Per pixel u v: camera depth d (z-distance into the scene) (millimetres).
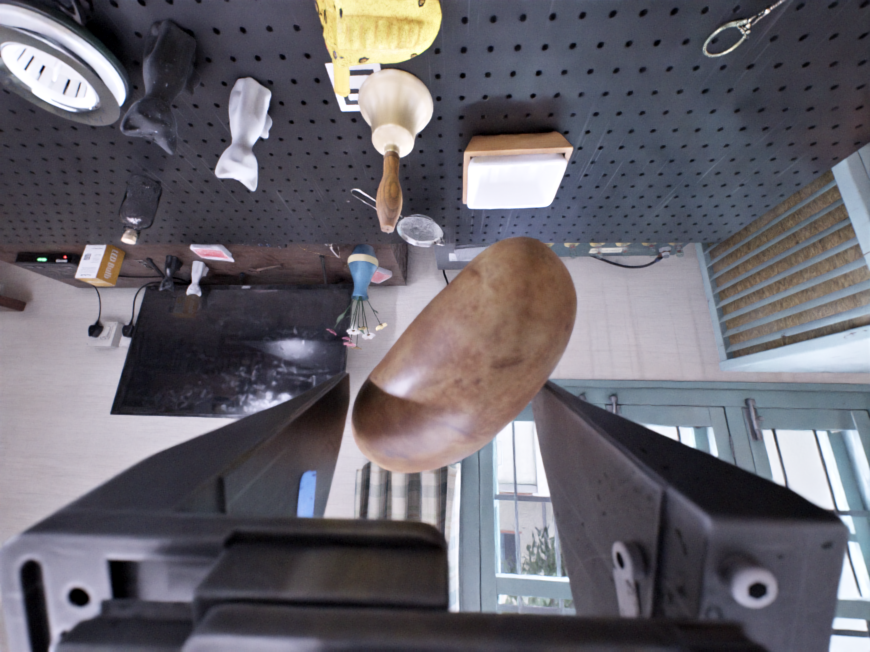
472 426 100
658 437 75
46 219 631
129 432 1219
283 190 533
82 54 303
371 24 257
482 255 106
